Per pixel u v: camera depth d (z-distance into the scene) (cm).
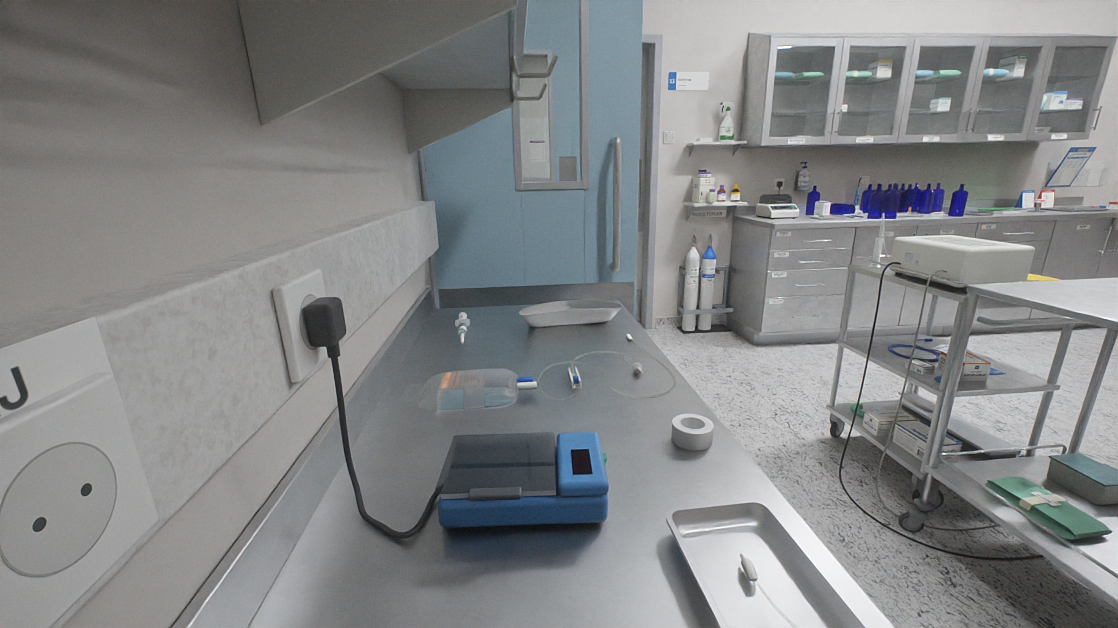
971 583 147.1
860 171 370.0
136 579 29.1
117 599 27.7
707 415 68.4
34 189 24.0
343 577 42.1
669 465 57.0
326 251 49.4
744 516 47.5
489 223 135.0
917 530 166.7
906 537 165.3
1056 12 349.9
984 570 151.7
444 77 95.8
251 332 34.9
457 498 46.4
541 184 133.0
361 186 75.9
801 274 327.3
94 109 27.7
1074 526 127.5
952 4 341.4
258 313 35.9
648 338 100.3
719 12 328.4
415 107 109.1
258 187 45.2
